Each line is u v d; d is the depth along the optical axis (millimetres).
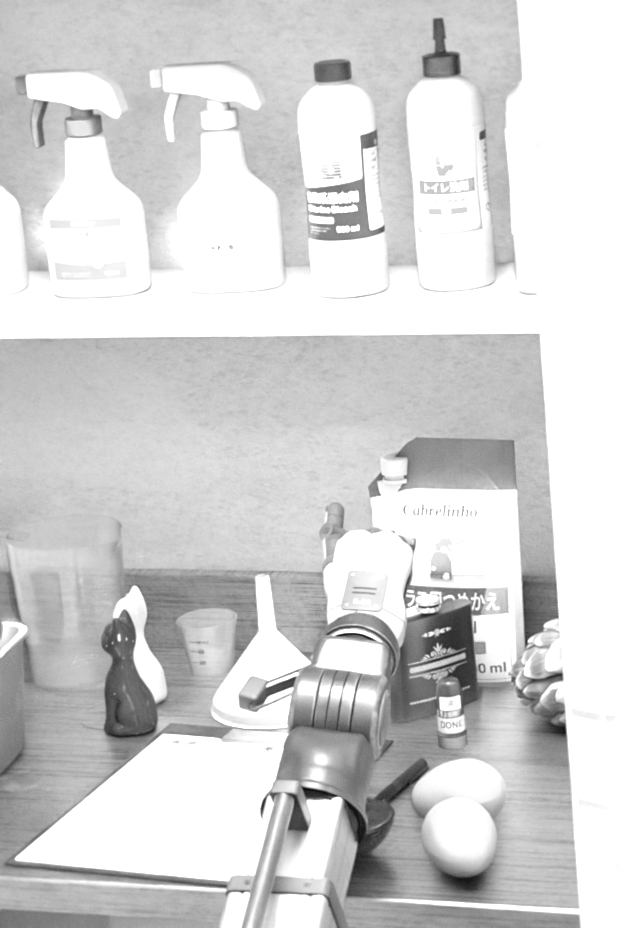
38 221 2717
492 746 2463
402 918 2178
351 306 2454
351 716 2139
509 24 2511
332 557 2312
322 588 2716
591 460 100
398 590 2264
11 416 2790
